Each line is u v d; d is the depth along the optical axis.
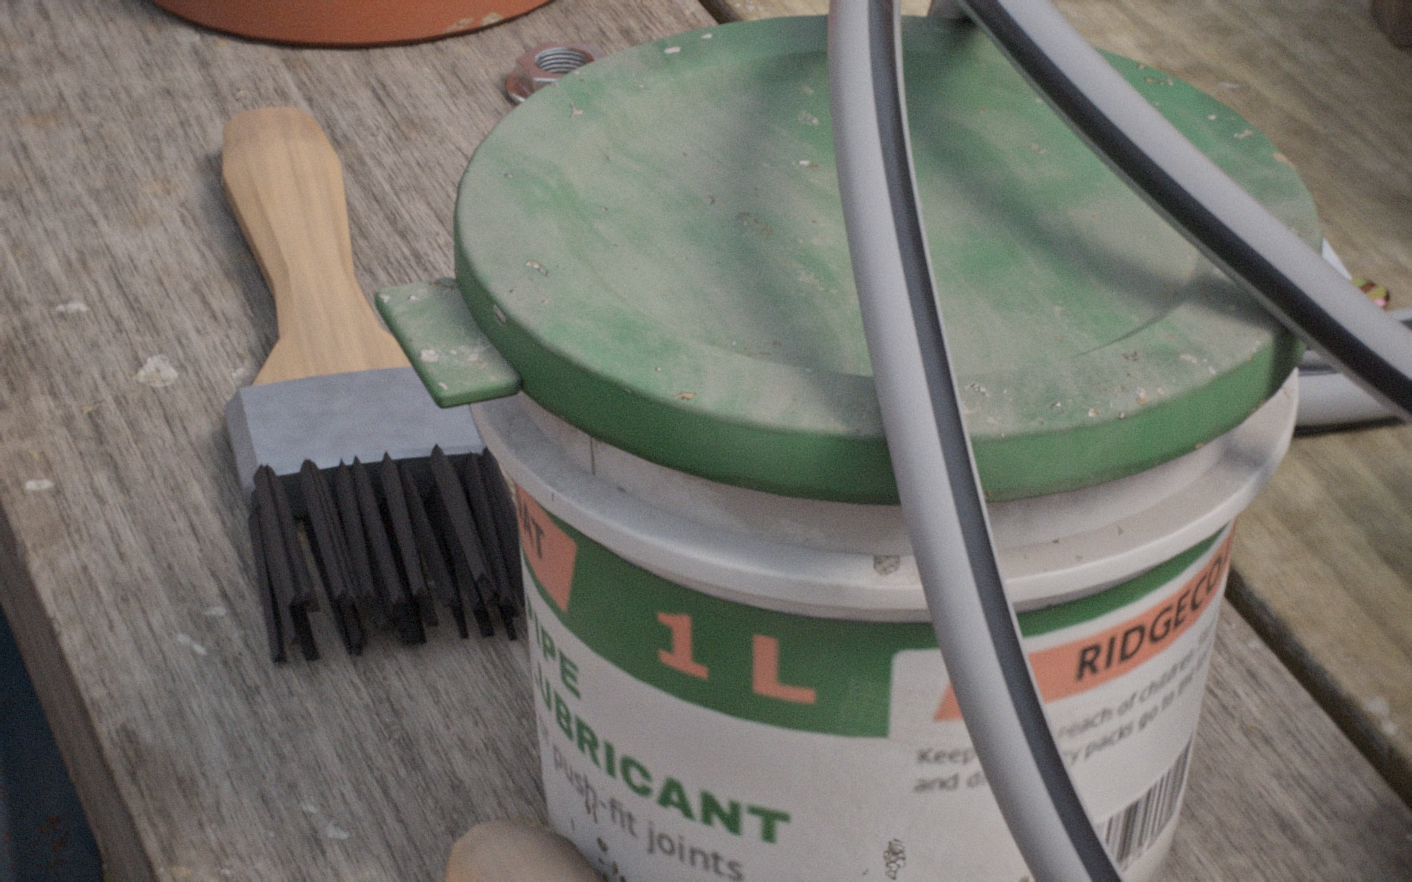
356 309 0.788
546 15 0.941
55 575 0.726
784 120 0.624
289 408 0.754
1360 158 0.882
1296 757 0.681
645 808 0.606
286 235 0.814
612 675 0.595
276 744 0.681
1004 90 0.635
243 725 0.686
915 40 0.644
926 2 0.950
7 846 1.122
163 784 0.670
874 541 0.555
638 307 0.571
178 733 0.684
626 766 0.604
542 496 0.576
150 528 0.741
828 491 0.542
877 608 0.554
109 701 0.692
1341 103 0.906
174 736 0.683
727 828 0.597
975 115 0.627
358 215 0.851
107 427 0.773
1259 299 0.561
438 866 0.652
